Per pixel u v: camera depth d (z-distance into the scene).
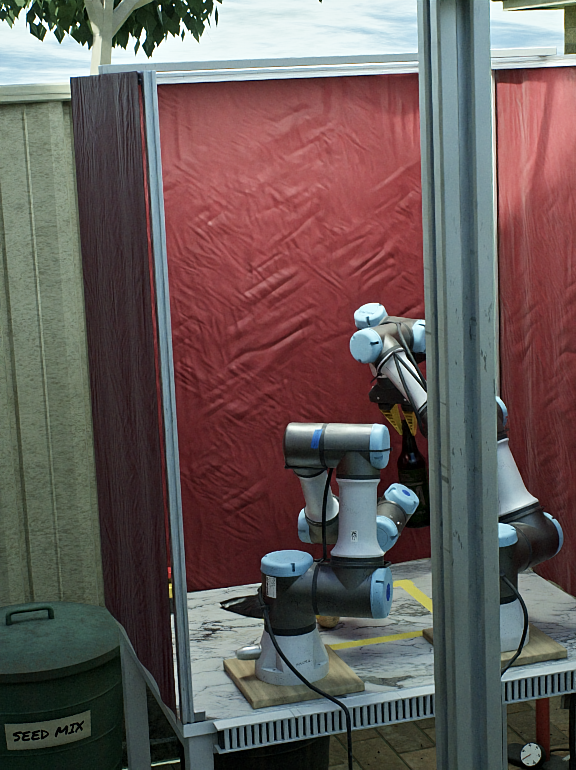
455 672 0.852
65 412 3.843
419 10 0.804
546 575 3.080
